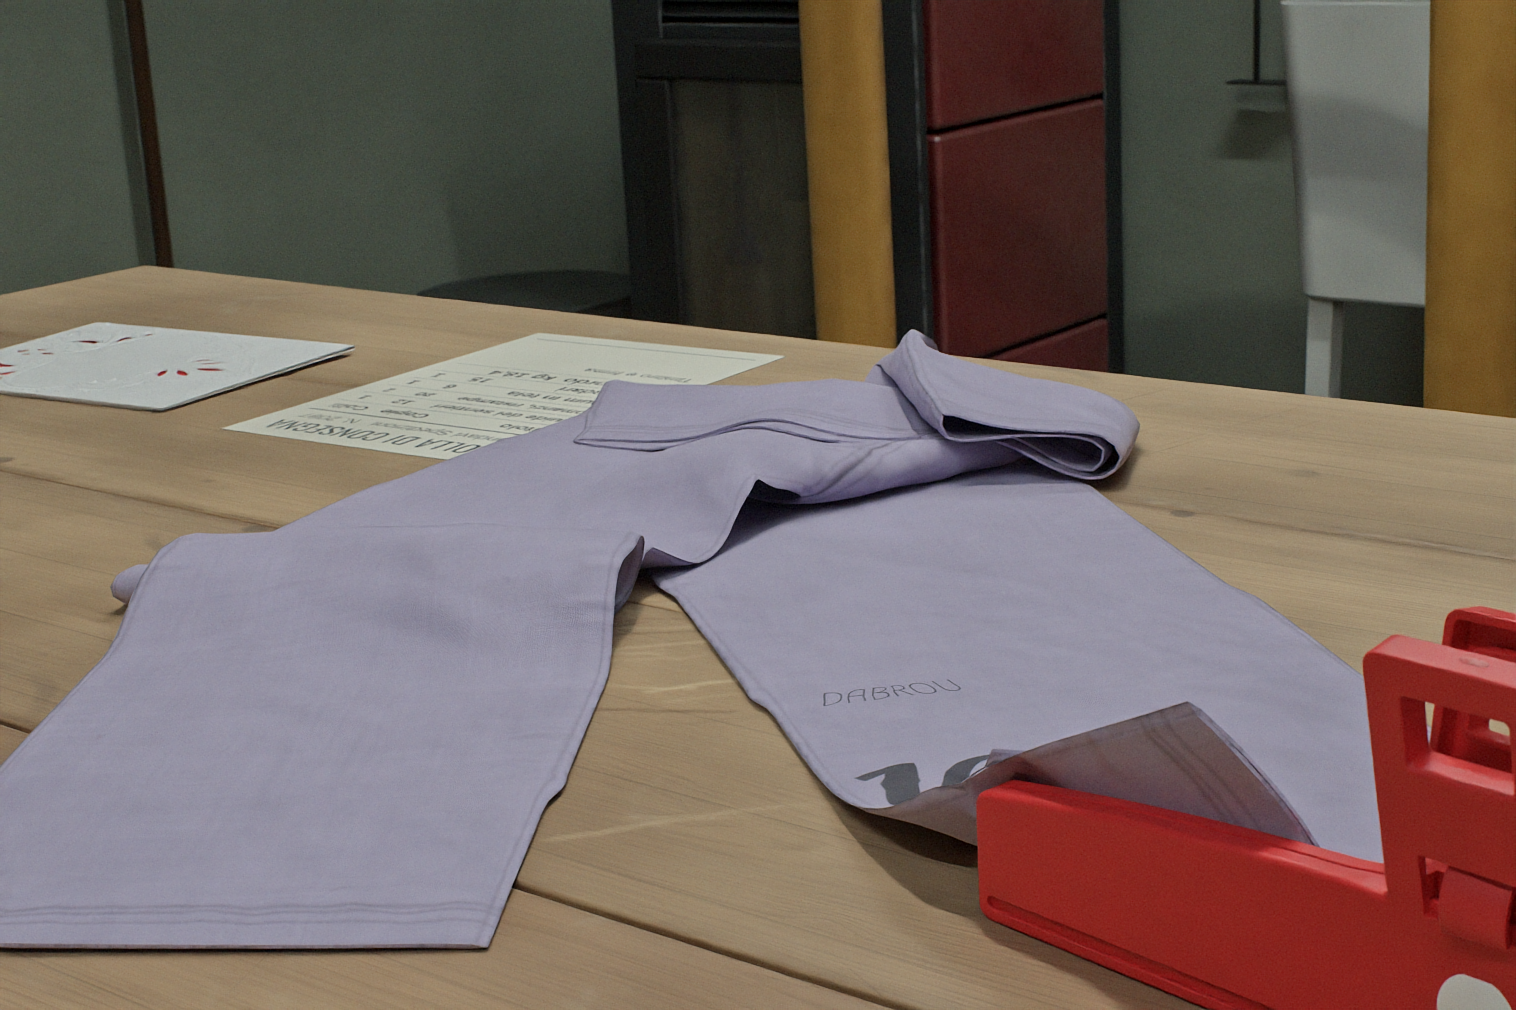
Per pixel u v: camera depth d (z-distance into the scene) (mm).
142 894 570
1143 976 505
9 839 606
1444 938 442
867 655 705
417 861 580
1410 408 965
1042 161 3283
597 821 606
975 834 554
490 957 535
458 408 1053
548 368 1122
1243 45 3457
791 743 650
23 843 603
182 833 604
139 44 3286
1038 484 874
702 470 838
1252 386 3581
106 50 3312
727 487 825
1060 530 817
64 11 3253
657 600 777
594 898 562
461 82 3826
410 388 1096
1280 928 473
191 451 1005
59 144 3274
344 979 529
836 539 821
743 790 620
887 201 2386
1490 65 1801
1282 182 3470
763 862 576
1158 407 989
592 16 4035
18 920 559
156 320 1293
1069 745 513
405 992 521
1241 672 675
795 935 538
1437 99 1834
